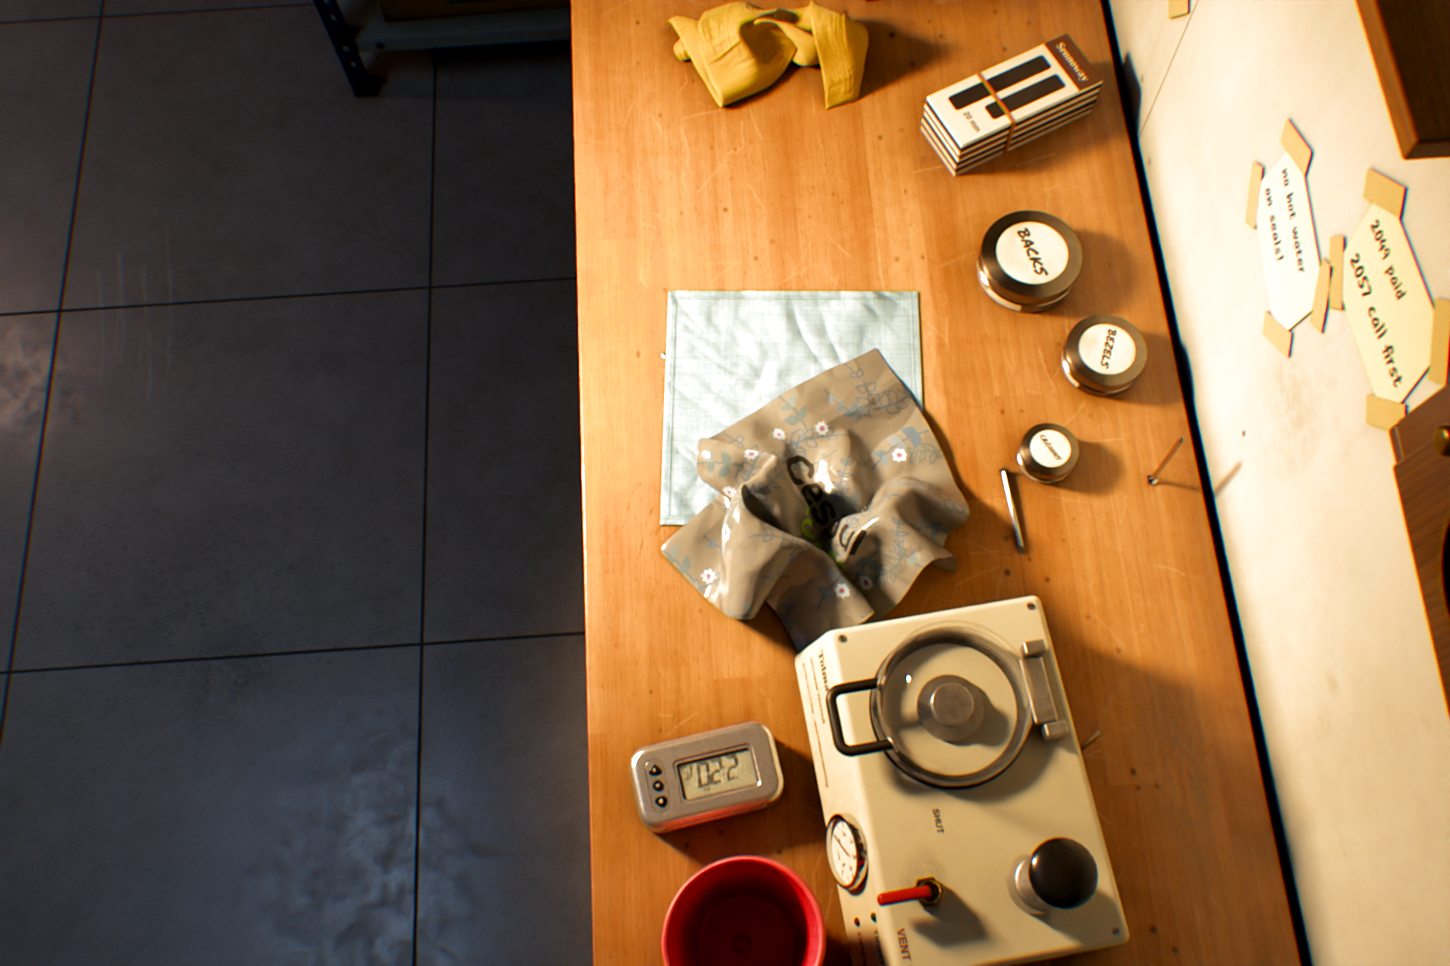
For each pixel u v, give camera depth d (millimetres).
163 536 2035
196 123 2317
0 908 1835
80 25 2398
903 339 1159
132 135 2309
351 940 1816
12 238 2234
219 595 2000
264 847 1863
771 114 1250
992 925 910
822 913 895
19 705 1940
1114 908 913
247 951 1812
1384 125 791
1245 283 1014
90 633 1979
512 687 1944
